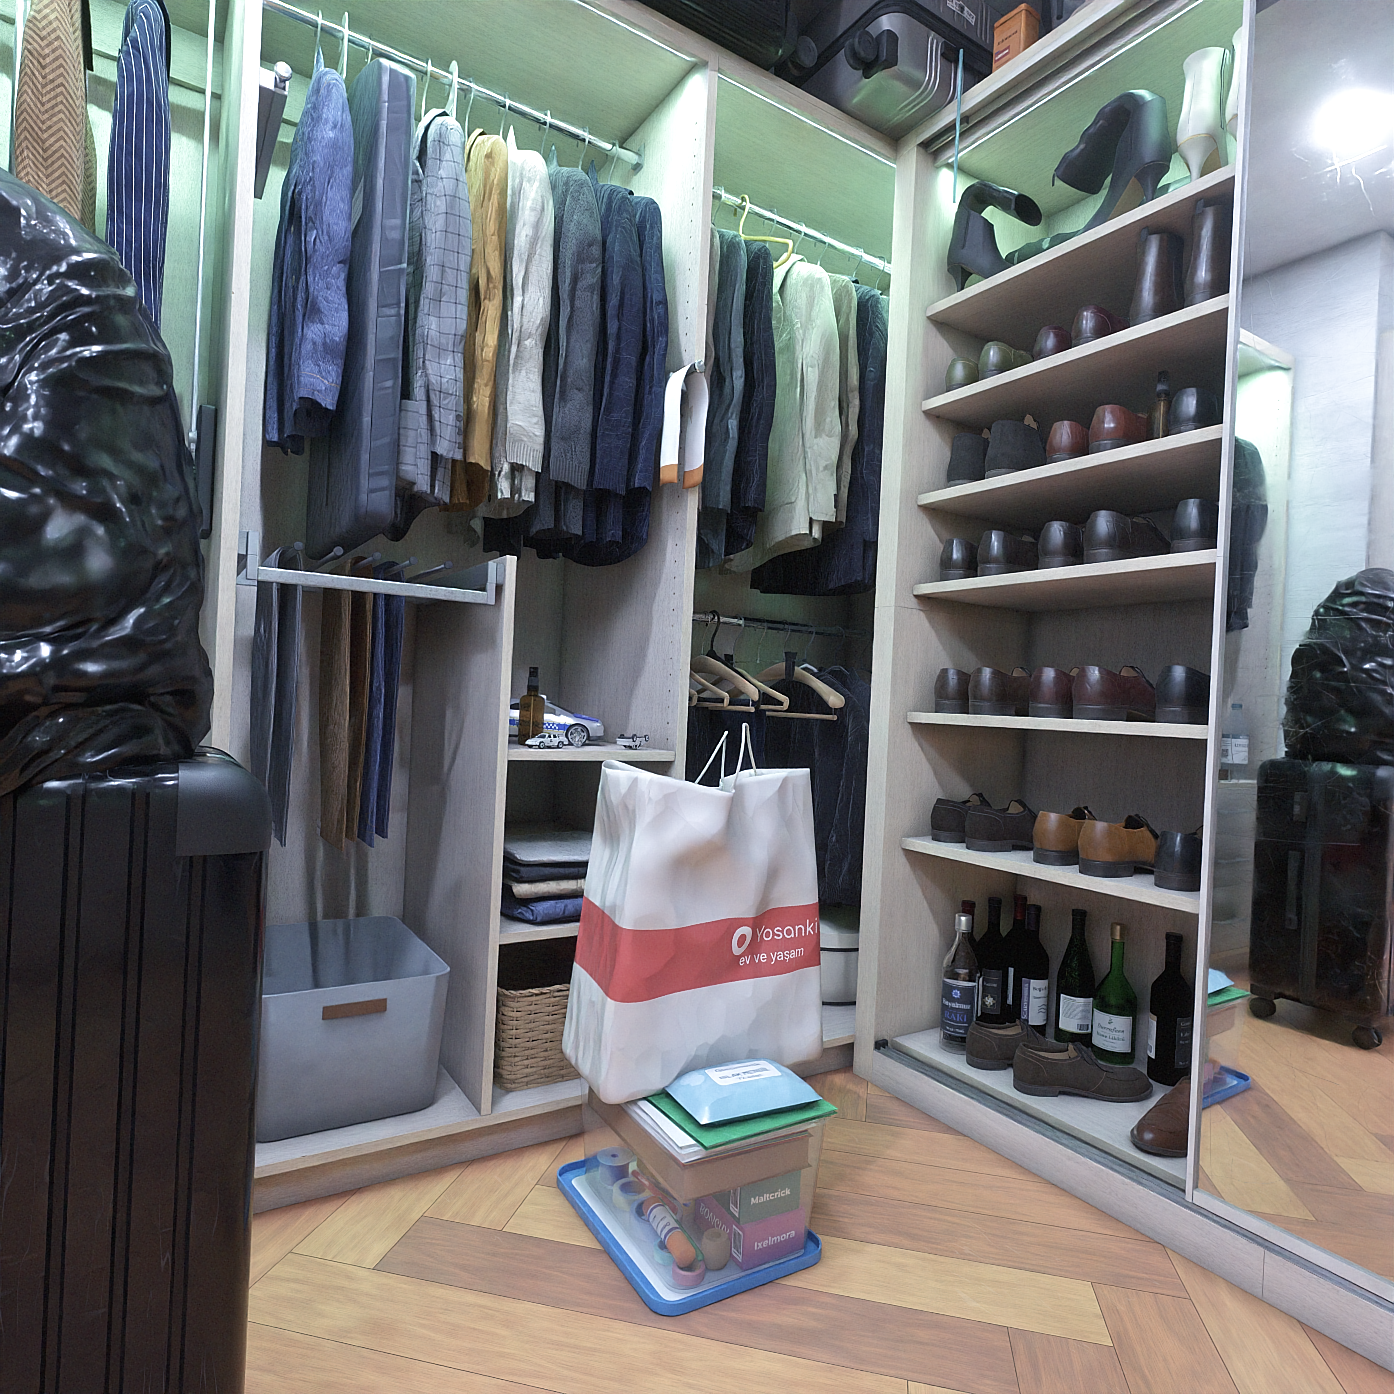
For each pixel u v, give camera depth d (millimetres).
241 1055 818
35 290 746
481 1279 1209
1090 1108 1631
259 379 1795
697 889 1320
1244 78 1330
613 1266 1250
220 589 1259
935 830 1907
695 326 1685
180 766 800
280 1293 1163
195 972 799
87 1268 755
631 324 1629
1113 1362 1108
